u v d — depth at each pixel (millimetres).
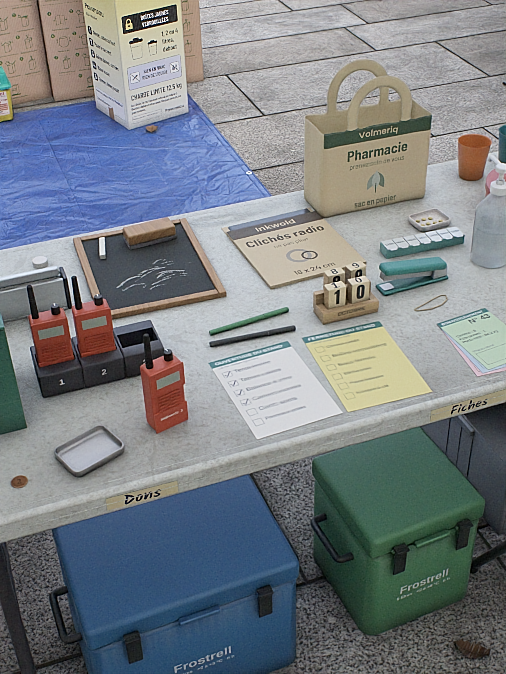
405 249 1850
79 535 1846
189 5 4381
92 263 1849
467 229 1933
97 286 1782
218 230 1957
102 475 1385
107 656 1714
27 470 1398
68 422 1482
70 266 1857
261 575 1761
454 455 2347
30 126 4221
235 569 1768
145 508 1900
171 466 1397
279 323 1683
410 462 2000
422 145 1969
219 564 1779
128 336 1597
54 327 1491
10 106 4239
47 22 4235
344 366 1577
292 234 1920
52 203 3628
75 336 1588
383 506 1901
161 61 4090
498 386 1530
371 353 1604
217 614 1770
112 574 1766
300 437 1441
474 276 1790
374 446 2043
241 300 1746
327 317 1669
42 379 1506
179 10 4022
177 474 1387
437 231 1887
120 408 1507
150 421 1459
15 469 1400
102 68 4157
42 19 4221
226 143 4023
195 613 1737
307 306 1724
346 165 1932
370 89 1852
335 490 1945
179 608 1717
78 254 1872
